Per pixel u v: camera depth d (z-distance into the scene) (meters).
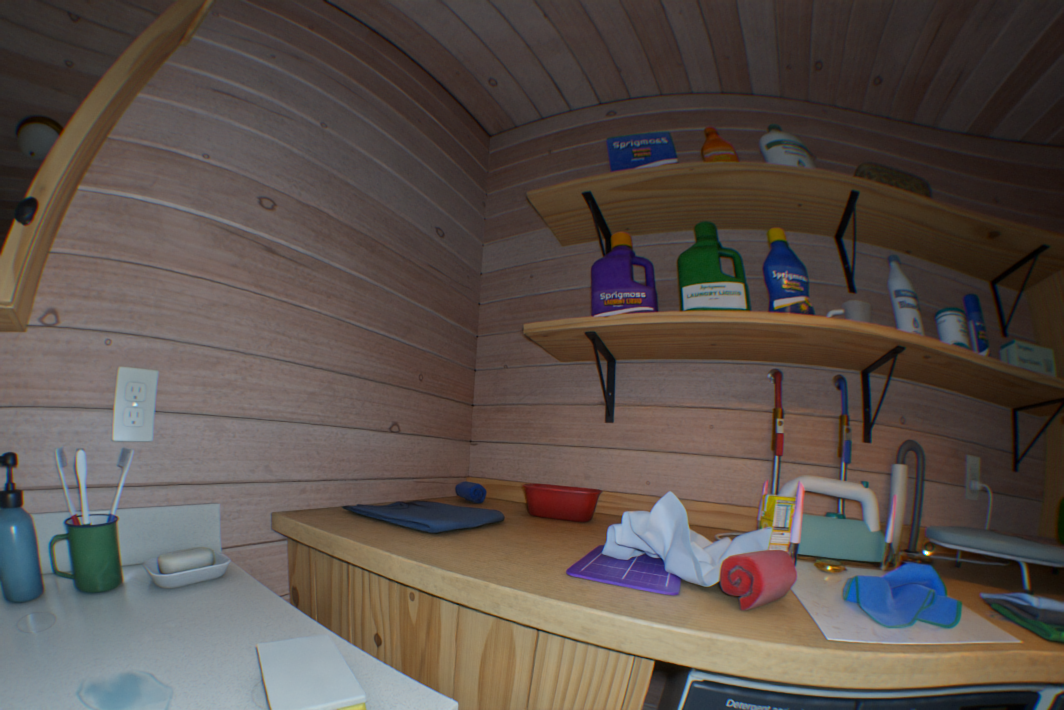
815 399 0.617
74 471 0.339
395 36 0.560
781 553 0.293
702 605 0.301
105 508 0.386
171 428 0.470
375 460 0.858
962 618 0.113
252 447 0.598
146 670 0.211
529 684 0.376
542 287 1.020
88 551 0.290
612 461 0.929
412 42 0.595
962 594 0.157
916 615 0.160
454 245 1.007
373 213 0.738
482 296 1.145
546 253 1.005
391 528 0.592
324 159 0.590
